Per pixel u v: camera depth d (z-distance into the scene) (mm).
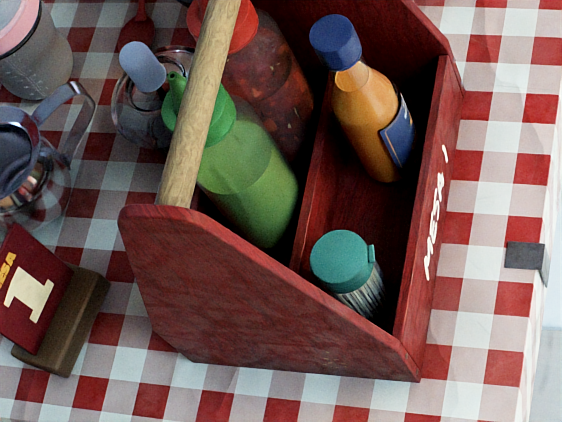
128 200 917
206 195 844
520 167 867
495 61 905
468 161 877
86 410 855
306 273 820
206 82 639
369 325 728
